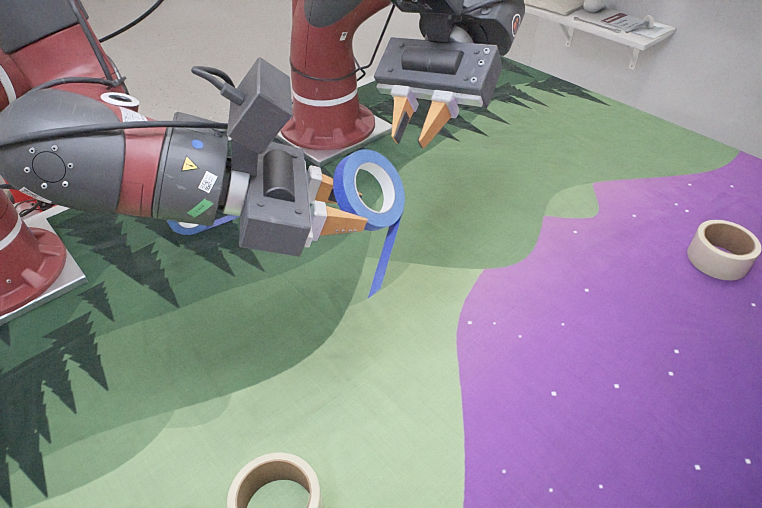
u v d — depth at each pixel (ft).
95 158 1.333
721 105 6.422
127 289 2.791
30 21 1.558
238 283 2.821
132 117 1.422
